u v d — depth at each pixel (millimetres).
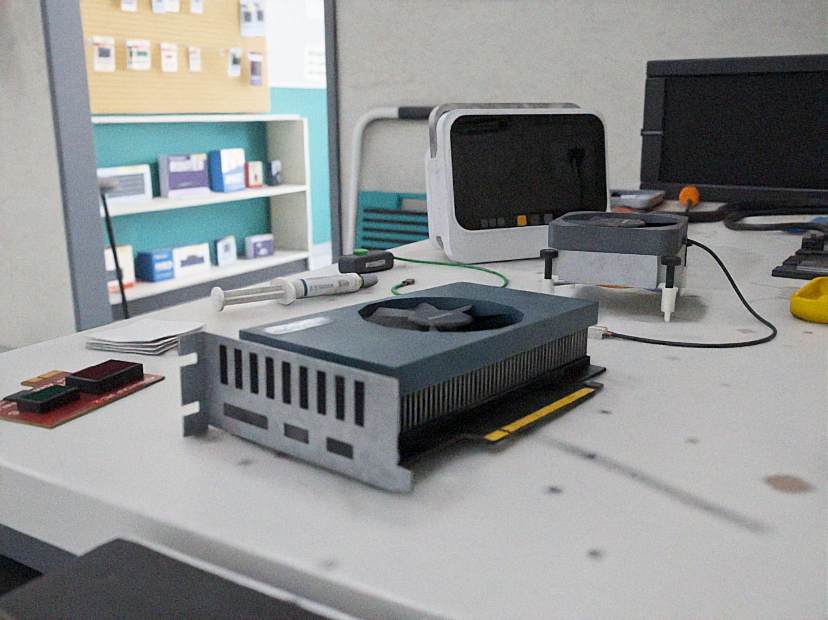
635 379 391
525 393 359
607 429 330
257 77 4360
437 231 703
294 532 251
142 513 266
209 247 4297
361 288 597
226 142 4315
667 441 318
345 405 280
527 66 1701
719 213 935
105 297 2711
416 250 759
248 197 4507
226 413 322
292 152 4501
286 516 261
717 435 323
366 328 337
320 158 5014
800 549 239
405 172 1907
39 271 2715
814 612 209
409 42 1831
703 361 418
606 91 1628
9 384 391
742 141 1097
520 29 1692
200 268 4002
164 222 4016
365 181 1970
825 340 454
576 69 1650
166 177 3868
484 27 1732
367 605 222
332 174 2001
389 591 220
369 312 387
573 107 742
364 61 1901
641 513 261
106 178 2910
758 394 369
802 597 216
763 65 1063
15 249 2758
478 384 335
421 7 1798
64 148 2516
